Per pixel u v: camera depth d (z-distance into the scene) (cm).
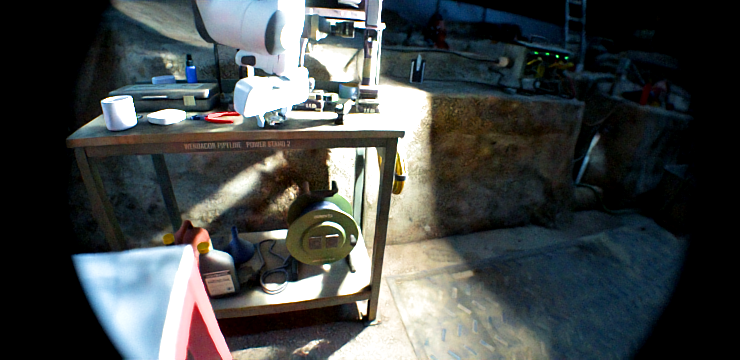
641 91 202.7
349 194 142.9
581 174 232.1
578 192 208.2
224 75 105.3
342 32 77.5
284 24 47.3
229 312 92.4
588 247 167.4
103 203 64.2
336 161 133.3
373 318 113.7
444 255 154.4
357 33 425.3
